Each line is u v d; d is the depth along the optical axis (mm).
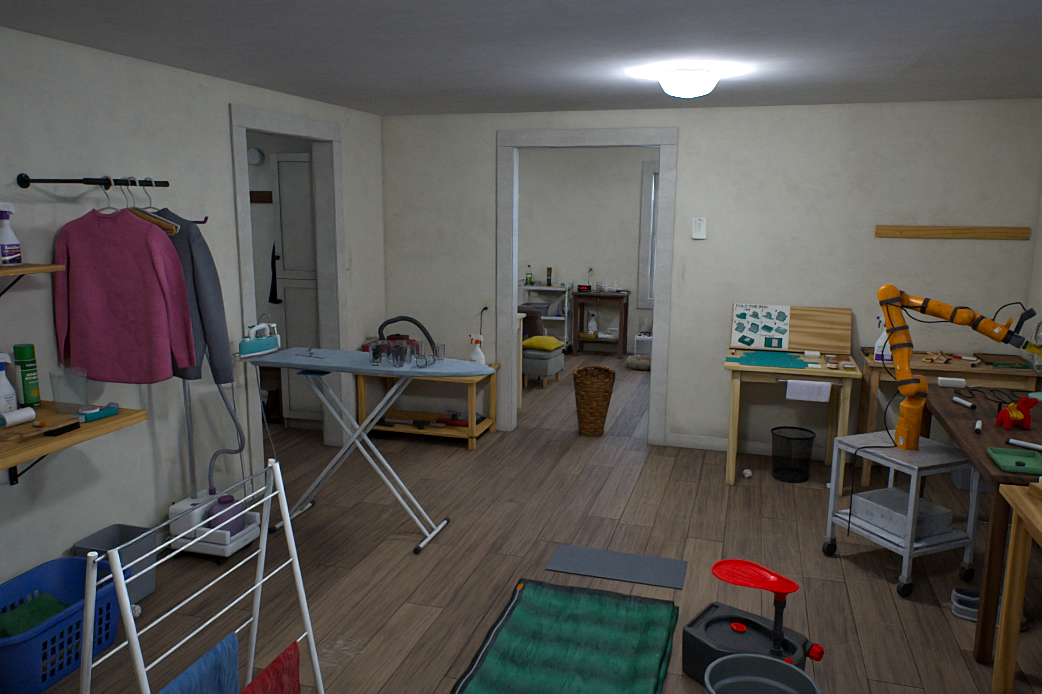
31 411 2743
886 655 2995
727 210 5152
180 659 2930
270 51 3285
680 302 5342
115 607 2990
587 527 4135
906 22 2682
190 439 3735
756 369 4574
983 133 4670
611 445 5533
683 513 4333
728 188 5126
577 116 5320
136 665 1545
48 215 3110
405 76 3902
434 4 2472
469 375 3680
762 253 5137
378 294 5852
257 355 4044
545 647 2936
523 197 8981
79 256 3050
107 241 3011
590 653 2900
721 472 4999
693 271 5282
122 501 3569
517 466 5078
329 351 4130
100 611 3112
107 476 3476
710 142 5108
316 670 2096
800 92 4367
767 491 4677
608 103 4896
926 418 4123
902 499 3692
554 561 3728
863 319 5034
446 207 5699
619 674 2772
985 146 4678
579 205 8815
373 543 3923
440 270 5798
